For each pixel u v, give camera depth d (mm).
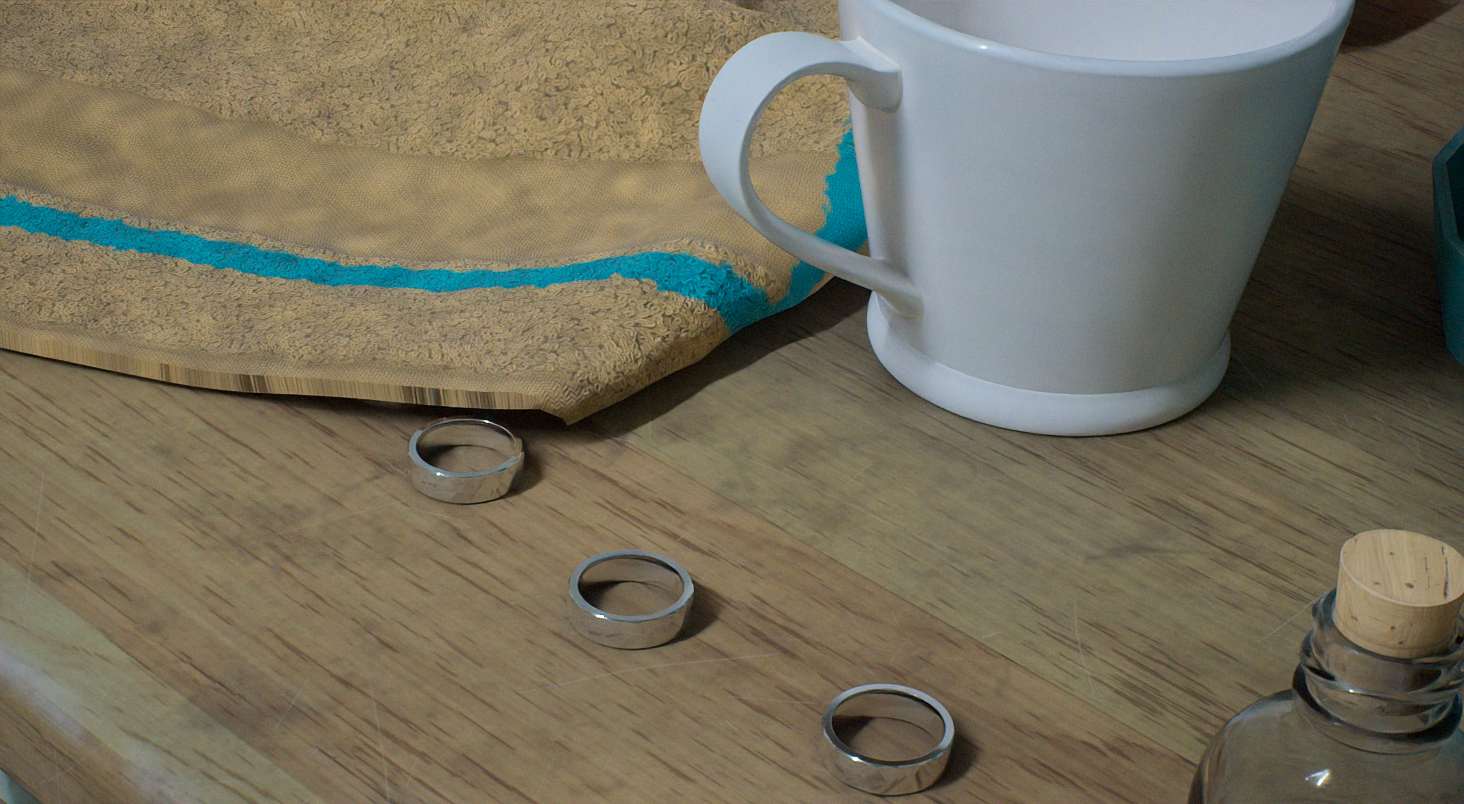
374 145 591
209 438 506
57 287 541
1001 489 504
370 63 613
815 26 586
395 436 510
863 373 538
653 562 469
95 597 461
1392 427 529
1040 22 558
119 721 433
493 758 430
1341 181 622
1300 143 503
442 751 430
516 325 519
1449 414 534
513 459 494
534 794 422
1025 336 508
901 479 505
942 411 527
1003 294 503
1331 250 592
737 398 527
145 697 438
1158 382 520
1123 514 498
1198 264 500
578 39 586
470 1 615
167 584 466
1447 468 517
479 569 474
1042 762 435
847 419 523
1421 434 527
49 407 513
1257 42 536
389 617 461
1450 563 310
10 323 528
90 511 484
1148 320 506
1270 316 565
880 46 489
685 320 525
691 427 517
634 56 579
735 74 480
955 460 512
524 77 588
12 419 509
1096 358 510
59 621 455
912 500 499
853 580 476
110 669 444
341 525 484
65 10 640
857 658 457
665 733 437
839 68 479
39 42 623
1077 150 477
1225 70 469
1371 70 677
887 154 503
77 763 437
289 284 546
